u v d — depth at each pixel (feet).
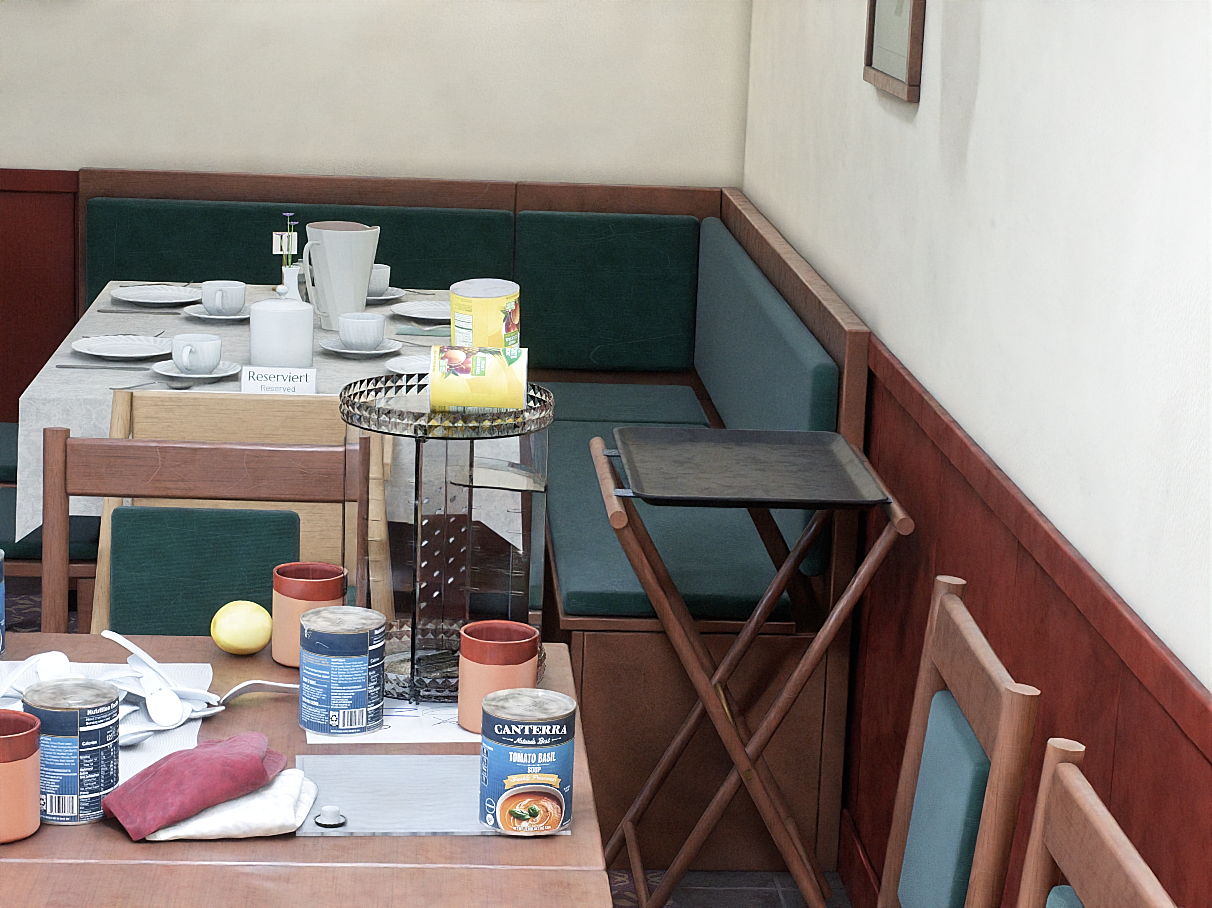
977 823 8.276
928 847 8.721
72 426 14.056
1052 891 7.244
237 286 16.560
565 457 17.209
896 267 13.328
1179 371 8.314
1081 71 9.655
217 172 19.467
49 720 7.820
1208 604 7.950
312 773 8.379
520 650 8.773
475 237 19.489
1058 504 9.840
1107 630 8.901
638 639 14.076
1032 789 10.140
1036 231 10.302
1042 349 10.154
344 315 15.554
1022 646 10.366
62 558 10.999
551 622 16.149
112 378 14.551
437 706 9.133
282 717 8.953
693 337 19.786
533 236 19.514
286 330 14.880
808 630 14.856
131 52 19.368
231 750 7.867
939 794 8.660
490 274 19.556
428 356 15.242
